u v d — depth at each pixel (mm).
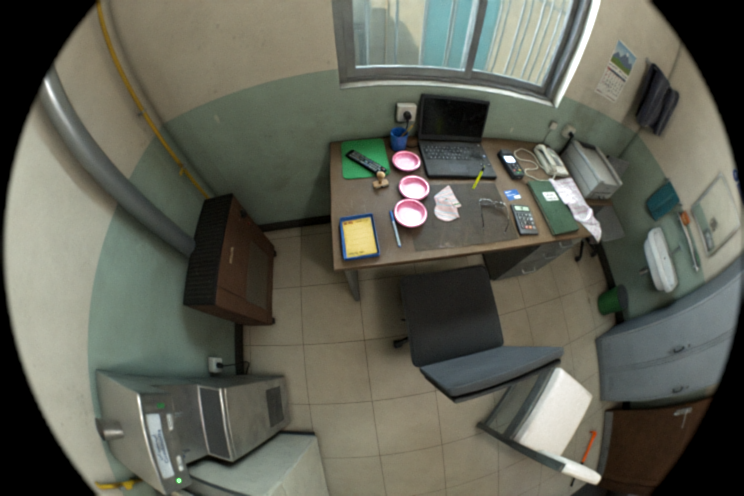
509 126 1036
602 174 921
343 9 531
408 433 1122
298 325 1428
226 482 389
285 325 1426
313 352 1354
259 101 785
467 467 972
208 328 1028
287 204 1481
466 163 984
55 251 171
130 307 516
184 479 239
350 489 927
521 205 893
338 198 920
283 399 1141
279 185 1302
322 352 1356
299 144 1056
